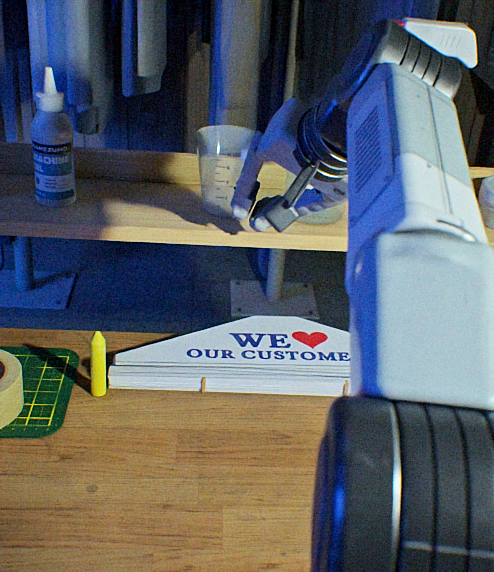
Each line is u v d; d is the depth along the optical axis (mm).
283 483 901
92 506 853
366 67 617
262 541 827
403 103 543
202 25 2726
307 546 826
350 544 330
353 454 341
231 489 887
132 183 1020
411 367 384
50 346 1101
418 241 421
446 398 376
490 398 377
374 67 615
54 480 882
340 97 643
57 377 1037
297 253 3432
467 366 386
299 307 3024
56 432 950
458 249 419
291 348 1055
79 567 785
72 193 946
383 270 415
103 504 856
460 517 331
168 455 928
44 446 928
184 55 3336
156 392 1028
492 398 377
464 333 396
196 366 1029
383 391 377
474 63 892
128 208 954
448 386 379
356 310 434
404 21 877
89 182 1013
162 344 1043
